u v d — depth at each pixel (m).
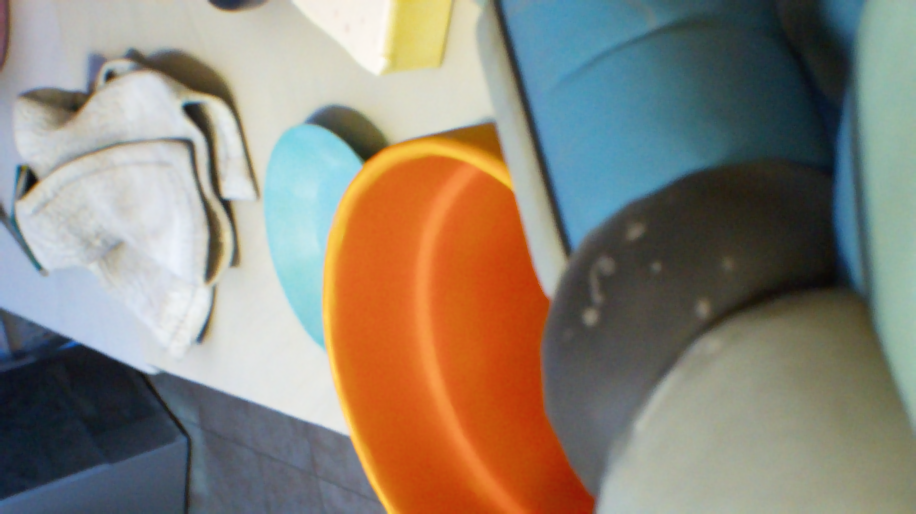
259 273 0.666
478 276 0.377
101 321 1.010
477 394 0.389
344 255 0.346
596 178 0.053
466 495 0.381
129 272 0.776
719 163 0.051
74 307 1.053
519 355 0.395
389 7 0.438
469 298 0.380
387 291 0.366
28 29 0.901
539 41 0.058
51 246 0.739
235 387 0.750
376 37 0.450
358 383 0.373
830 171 0.053
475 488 0.382
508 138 0.060
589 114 0.054
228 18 0.591
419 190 0.336
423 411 0.385
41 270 1.025
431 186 0.337
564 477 0.383
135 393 3.303
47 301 1.110
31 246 0.757
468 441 0.386
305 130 0.535
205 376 0.782
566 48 0.056
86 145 0.685
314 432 2.635
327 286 0.353
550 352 0.053
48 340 3.731
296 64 0.557
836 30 0.055
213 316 0.737
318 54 0.539
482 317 0.385
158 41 0.661
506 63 0.060
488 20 0.062
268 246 0.645
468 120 0.471
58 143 0.673
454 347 0.384
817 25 0.057
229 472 3.124
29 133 0.672
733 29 0.054
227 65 0.609
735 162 0.051
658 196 0.050
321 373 0.650
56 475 3.055
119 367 3.413
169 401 3.288
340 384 0.370
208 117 0.627
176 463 3.284
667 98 0.052
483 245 0.369
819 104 0.063
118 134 0.668
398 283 0.367
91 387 3.297
